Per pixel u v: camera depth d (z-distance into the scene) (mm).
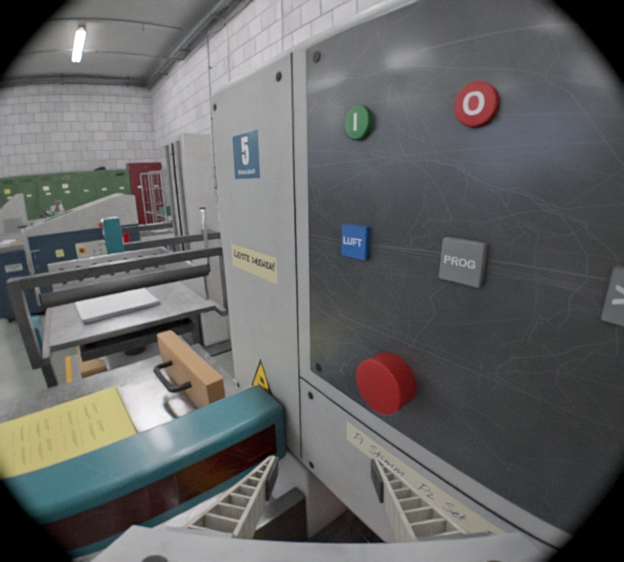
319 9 2864
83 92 6742
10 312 3149
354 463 297
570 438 140
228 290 457
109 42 5096
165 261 1100
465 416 188
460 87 153
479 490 193
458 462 197
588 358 130
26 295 3226
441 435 204
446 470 213
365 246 221
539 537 161
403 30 169
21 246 3135
